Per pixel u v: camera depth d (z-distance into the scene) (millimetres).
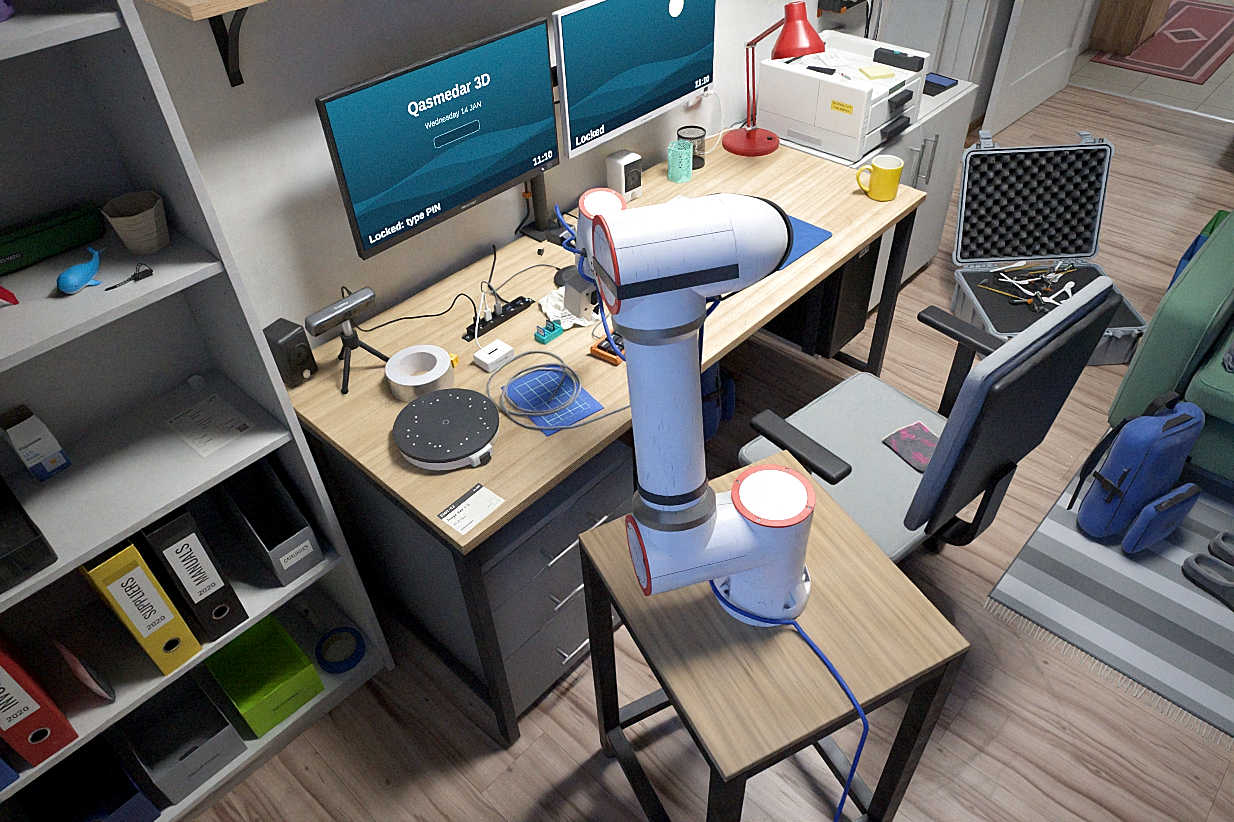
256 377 1507
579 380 1714
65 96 1291
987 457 1543
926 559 2270
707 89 2245
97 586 1390
